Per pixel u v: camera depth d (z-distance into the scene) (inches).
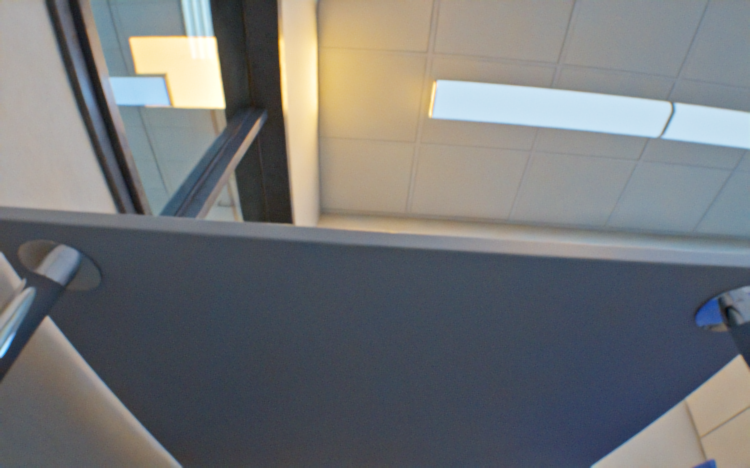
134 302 20.40
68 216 17.35
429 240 16.98
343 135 110.39
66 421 24.90
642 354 20.92
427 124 106.72
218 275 18.48
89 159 26.04
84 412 26.80
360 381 24.14
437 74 97.62
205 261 17.91
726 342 19.97
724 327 18.85
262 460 36.13
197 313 20.58
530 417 26.54
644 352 20.78
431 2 86.45
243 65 66.02
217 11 60.17
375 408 26.56
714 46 86.48
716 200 115.47
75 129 24.30
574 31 88.02
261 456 35.30
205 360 23.78
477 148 110.32
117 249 17.81
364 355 22.13
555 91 97.10
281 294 19.07
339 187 121.84
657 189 114.78
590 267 16.75
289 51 71.32
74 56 22.32
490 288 17.93
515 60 93.75
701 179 111.29
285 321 20.48
